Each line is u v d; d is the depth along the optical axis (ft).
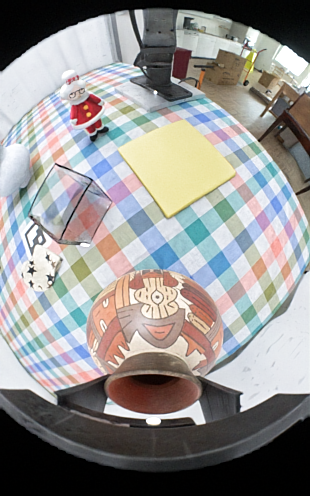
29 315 0.604
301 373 0.173
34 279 0.534
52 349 0.592
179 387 0.233
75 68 0.615
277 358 0.368
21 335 0.583
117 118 0.704
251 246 0.662
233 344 0.622
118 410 0.504
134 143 0.639
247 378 0.414
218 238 0.661
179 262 0.650
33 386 0.443
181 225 0.661
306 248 0.671
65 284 0.631
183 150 0.641
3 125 0.557
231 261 0.655
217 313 0.378
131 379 0.260
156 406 0.190
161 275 0.424
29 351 0.573
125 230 0.655
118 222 0.657
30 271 0.516
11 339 0.567
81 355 0.599
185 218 0.664
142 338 0.276
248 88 3.845
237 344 0.622
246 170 0.692
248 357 0.542
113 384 0.194
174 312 0.315
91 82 0.757
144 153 0.635
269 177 0.696
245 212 0.673
